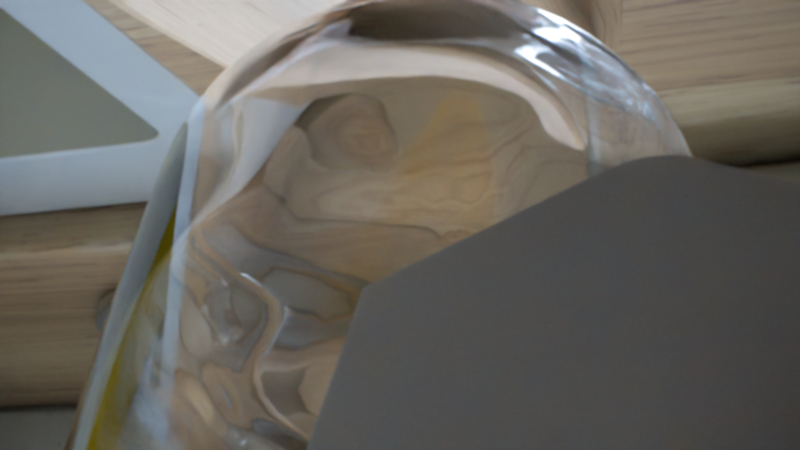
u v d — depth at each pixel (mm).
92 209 492
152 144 453
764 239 61
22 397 609
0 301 531
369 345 72
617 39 296
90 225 491
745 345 54
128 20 376
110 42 408
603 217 71
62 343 557
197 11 265
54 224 496
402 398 65
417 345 69
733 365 54
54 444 603
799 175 389
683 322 58
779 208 63
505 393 61
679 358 56
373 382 68
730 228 63
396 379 67
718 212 65
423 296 74
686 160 74
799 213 62
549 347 62
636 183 73
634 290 63
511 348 64
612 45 296
